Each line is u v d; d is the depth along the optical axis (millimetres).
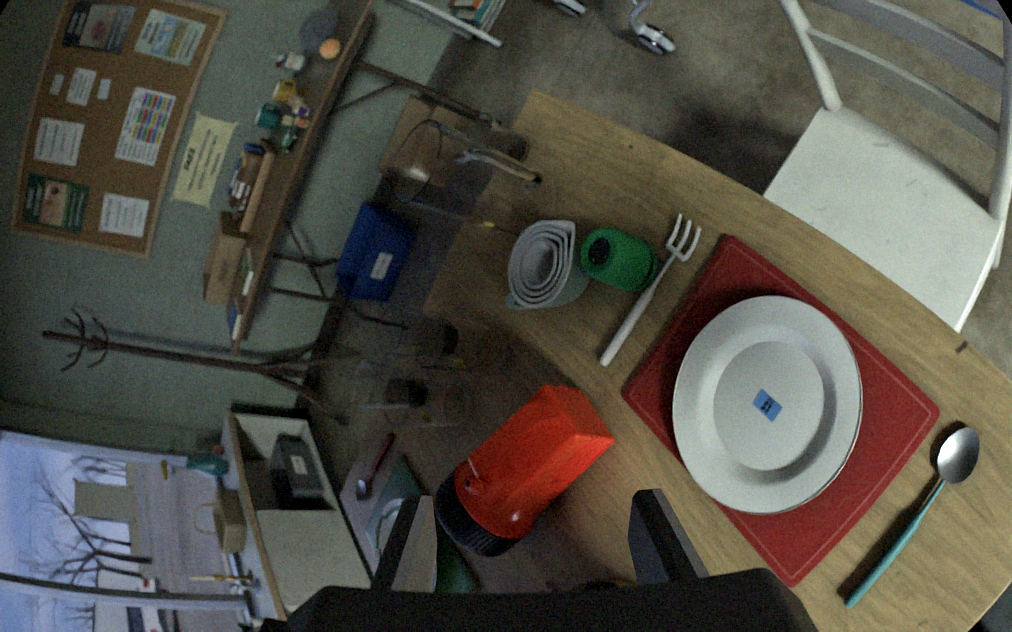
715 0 1368
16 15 1124
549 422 544
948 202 533
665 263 568
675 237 571
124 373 2421
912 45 874
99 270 2066
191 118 1971
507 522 592
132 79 1689
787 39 1176
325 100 1653
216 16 1750
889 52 932
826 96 661
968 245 507
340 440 2825
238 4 1781
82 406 2341
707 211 542
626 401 585
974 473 289
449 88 2500
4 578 1266
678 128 1456
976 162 766
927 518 317
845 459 374
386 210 2572
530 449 573
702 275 533
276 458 2876
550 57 1945
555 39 1937
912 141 904
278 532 2205
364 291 2494
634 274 558
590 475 614
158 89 1791
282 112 2098
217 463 2490
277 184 1868
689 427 503
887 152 614
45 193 1683
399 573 116
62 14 1283
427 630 84
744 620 80
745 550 451
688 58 1443
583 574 595
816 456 399
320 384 3133
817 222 708
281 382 2640
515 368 739
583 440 548
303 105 1782
